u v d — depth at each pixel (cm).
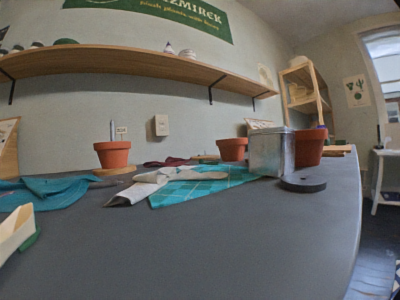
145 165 50.6
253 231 8.5
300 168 25.7
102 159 37.7
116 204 14.8
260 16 130.9
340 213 7.5
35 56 26.9
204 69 64.1
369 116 102.5
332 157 33.1
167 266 6.0
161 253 7.1
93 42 50.7
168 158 59.6
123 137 60.7
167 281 5.0
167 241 8.3
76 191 18.3
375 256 31.1
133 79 62.5
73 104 48.8
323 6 80.9
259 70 117.8
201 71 65.9
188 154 77.9
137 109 63.9
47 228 7.7
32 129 38.9
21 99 34.4
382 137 87.3
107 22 52.8
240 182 20.2
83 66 45.4
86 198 16.5
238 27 106.6
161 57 51.4
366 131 109.2
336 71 132.8
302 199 11.9
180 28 75.6
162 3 68.2
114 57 45.6
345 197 9.5
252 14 124.5
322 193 12.0
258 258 5.9
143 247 7.6
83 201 15.2
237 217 10.8
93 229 9.1
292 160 22.5
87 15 46.1
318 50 147.6
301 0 86.8
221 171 28.9
